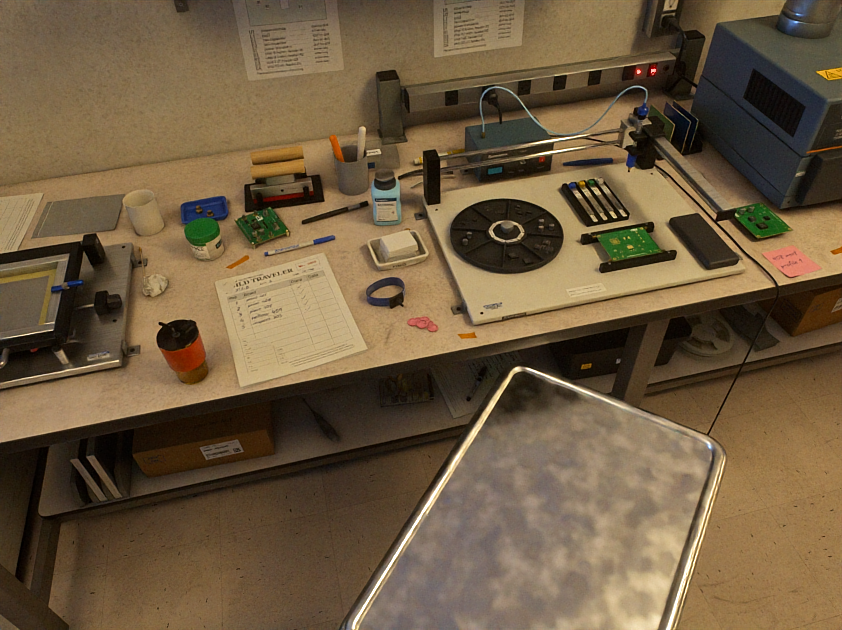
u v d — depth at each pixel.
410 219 1.380
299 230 1.363
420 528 1.033
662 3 1.547
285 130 1.589
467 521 1.039
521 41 1.574
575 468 1.101
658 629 0.917
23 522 1.826
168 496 1.771
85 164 1.528
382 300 1.187
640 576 0.971
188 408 1.055
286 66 1.481
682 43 1.531
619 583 0.965
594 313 1.174
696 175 1.212
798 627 1.642
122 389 1.077
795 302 2.007
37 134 1.454
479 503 1.060
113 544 1.840
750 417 2.088
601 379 1.957
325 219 1.388
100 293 1.173
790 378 2.194
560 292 1.188
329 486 1.951
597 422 1.165
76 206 1.442
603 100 1.720
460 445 1.129
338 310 1.193
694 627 1.648
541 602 0.948
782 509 1.865
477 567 0.987
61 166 1.517
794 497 1.890
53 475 1.771
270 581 1.756
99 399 1.064
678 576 0.963
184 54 1.412
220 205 1.427
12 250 1.336
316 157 1.559
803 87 1.228
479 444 1.139
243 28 1.403
